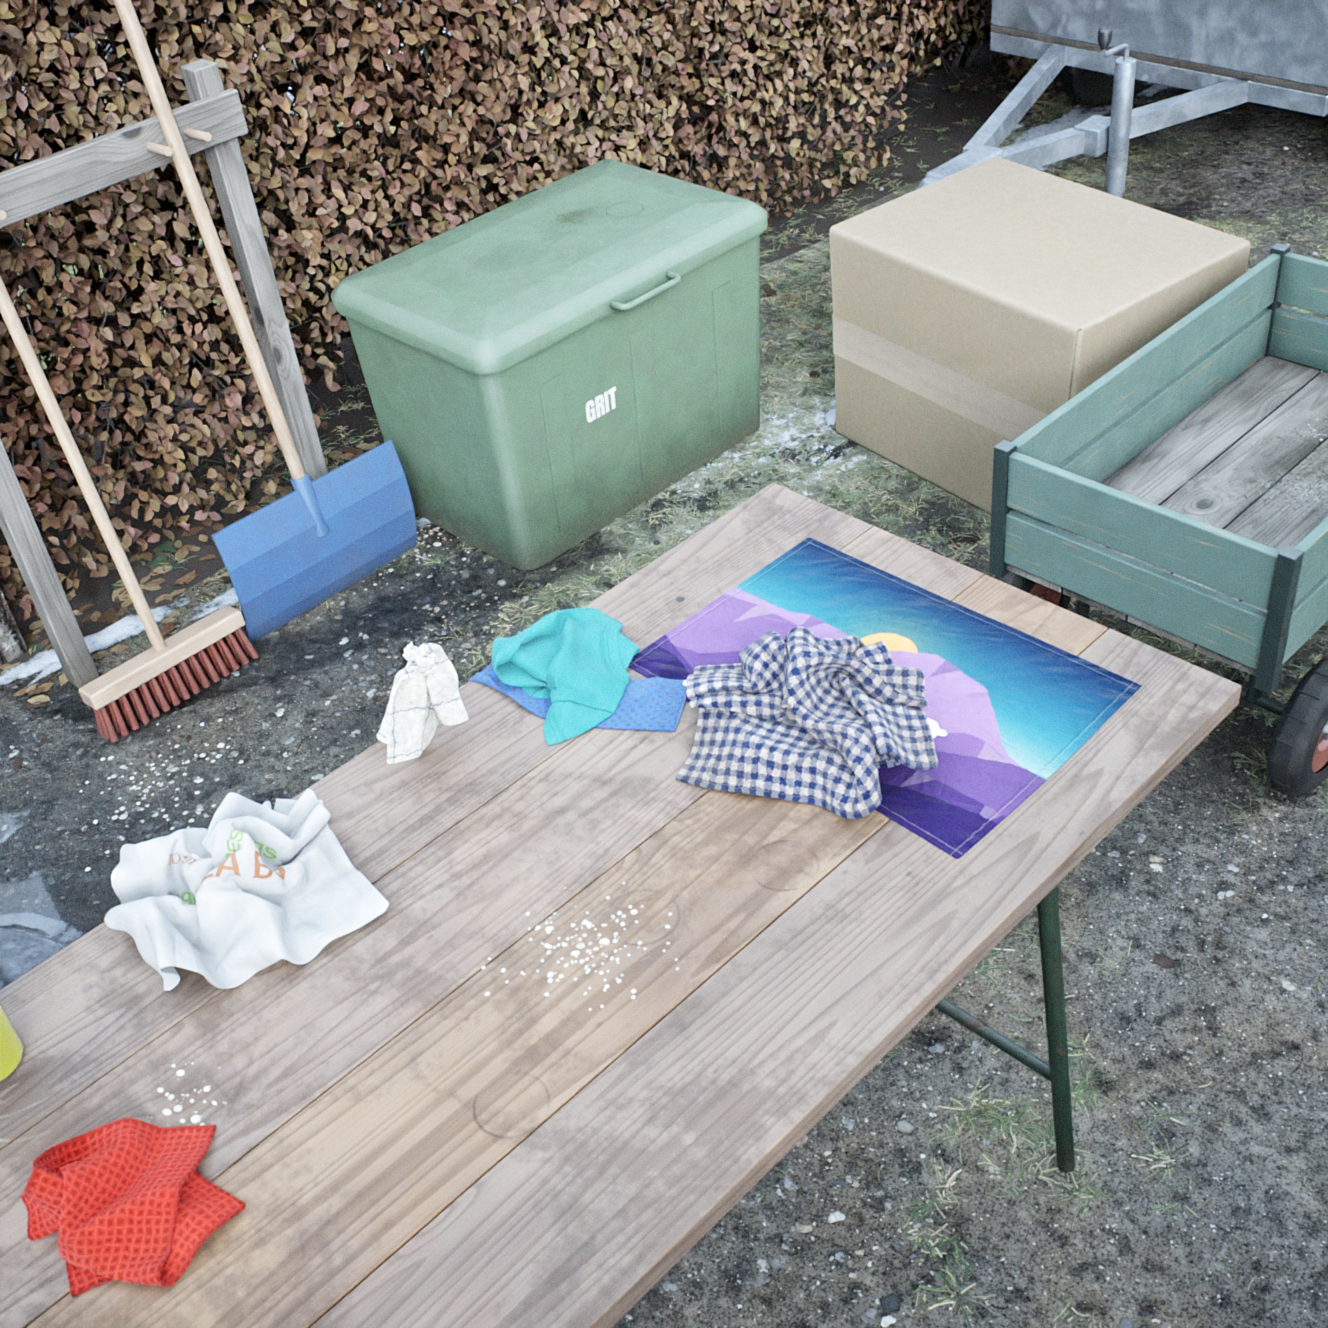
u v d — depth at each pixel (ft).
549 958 5.030
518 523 10.772
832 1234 6.930
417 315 10.238
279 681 10.339
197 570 11.431
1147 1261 6.705
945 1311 6.612
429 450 11.033
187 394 11.192
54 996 5.088
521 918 5.173
